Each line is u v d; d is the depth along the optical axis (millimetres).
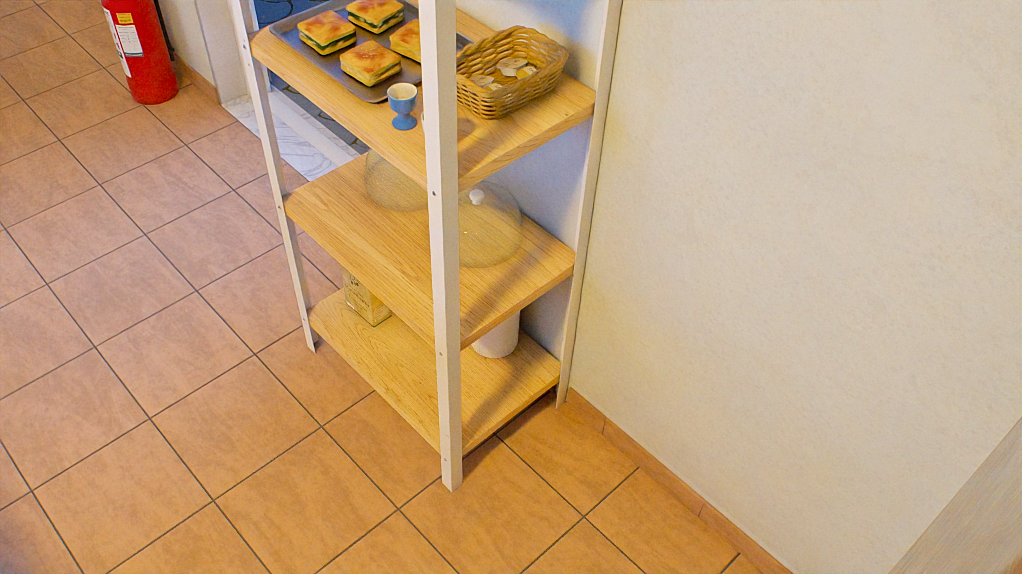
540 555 1882
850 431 1456
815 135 1208
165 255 2451
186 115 2896
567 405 2152
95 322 2274
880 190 1173
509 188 1863
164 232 2513
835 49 1116
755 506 1778
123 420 2072
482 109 1430
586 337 1937
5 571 1804
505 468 2025
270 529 1897
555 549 1891
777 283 1410
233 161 2741
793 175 1273
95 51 3140
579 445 2075
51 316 2282
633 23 1356
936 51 1017
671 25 1301
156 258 2441
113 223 2531
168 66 2891
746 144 1310
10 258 2420
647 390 1861
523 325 2128
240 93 2975
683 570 1868
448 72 1155
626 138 1505
